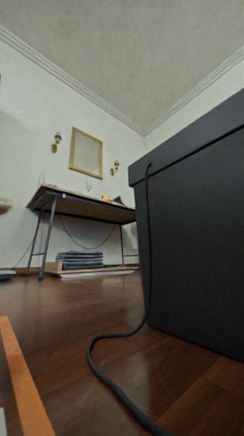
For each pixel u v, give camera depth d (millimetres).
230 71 2511
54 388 170
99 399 155
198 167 290
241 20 2085
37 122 2182
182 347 245
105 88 2879
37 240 1810
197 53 2411
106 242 2404
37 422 134
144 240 364
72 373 192
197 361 211
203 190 277
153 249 341
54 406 149
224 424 130
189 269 274
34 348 249
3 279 1281
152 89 2909
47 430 127
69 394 162
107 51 2371
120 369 198
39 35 2191
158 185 357
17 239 1690
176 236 303
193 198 288
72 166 2341
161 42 2282
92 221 2340
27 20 2053
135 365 205
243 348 204
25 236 1744
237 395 157
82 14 2011
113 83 2800
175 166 330
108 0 1907
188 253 280
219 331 227
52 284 951
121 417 137
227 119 260
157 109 3297
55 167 2182
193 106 2934
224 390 163
